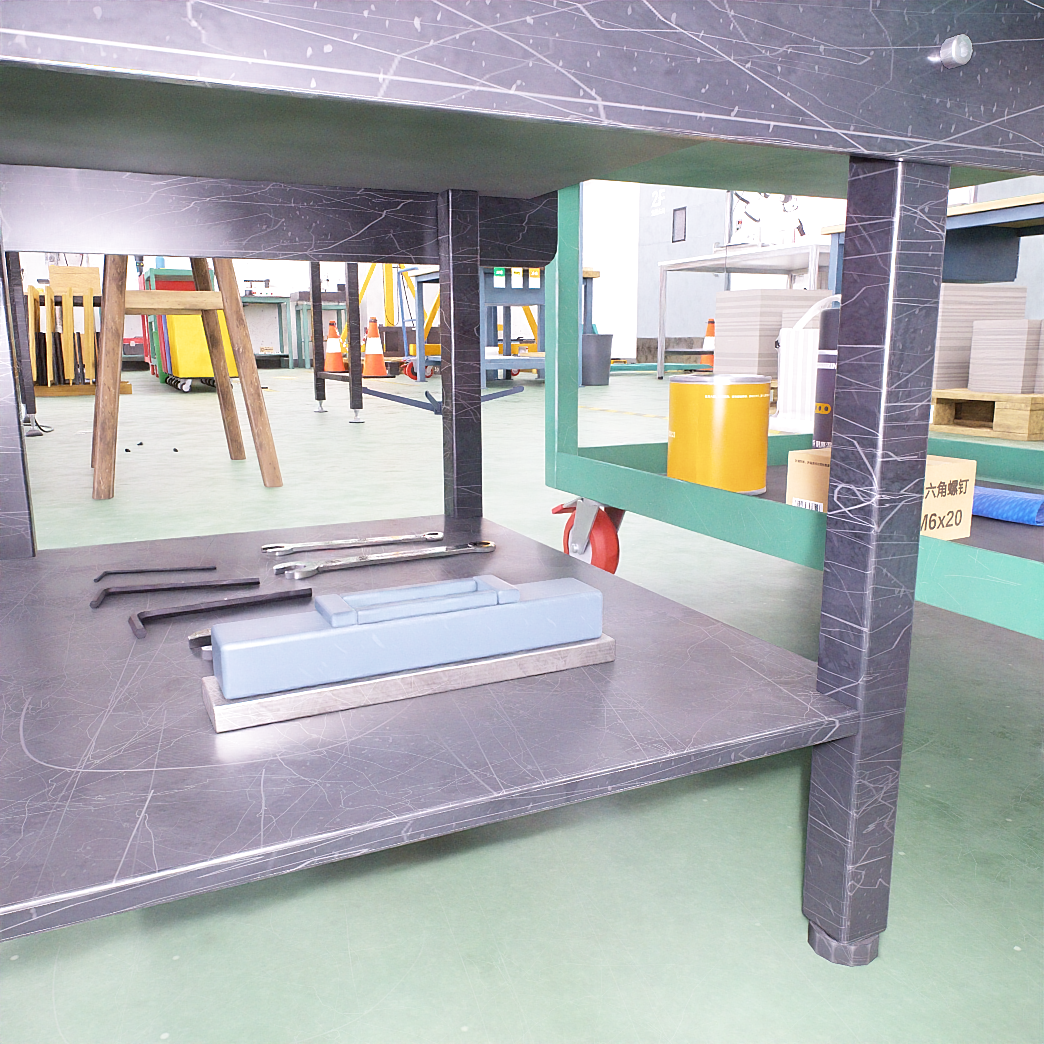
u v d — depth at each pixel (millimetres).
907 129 353
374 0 262
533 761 362
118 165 692
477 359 841
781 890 500
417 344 6749
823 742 432
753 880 509
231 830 312
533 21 283
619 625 535
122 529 1475
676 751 371
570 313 1018
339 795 336
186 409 4125
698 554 1285
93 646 502
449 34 272
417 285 6651
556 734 387
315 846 309
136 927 470
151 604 582
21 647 501
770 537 720
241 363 1858
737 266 7118
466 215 812
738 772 636
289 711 402
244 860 299
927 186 371
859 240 386
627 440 2758
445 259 821
